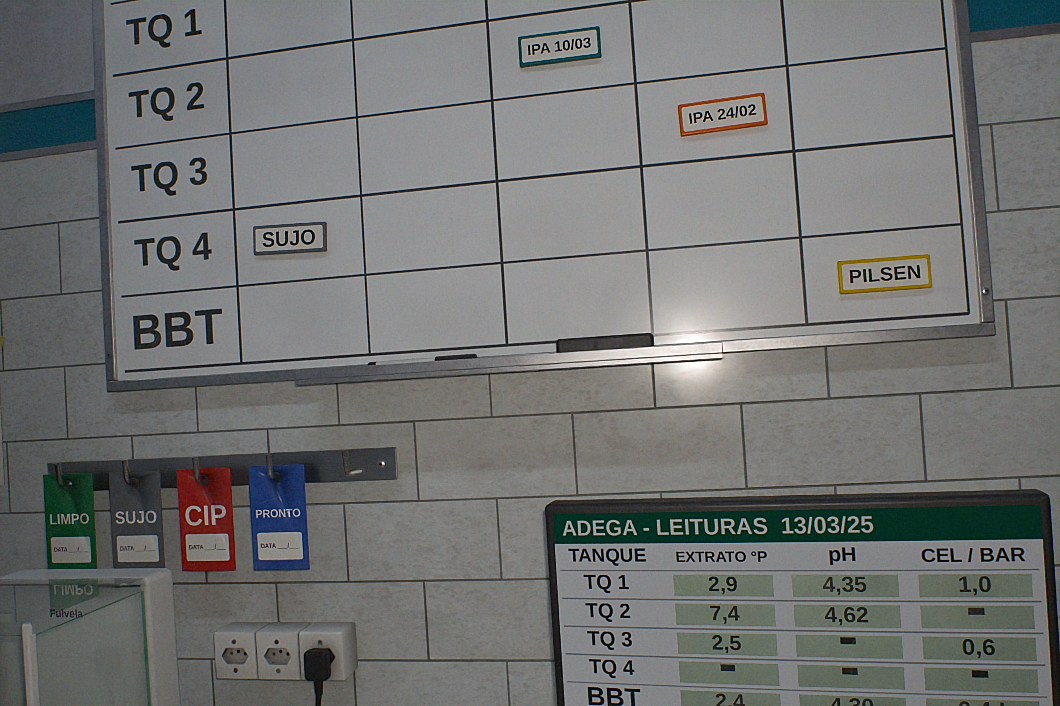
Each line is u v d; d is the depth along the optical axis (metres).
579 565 0.855
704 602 0.820
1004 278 0.937
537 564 1.026
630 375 1.010
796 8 0.968
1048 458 0.925
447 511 1.047
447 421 1.049
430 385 1.054
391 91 1.054
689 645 0.823
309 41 1.076
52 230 1.156
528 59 1.017
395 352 1.047
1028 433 0.929
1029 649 0.739
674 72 0.992
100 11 1.126
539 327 1.015
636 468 1.007
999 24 0.942
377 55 1.059
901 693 0.768
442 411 1.051
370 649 1.062
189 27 1.107
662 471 1.001
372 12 1.061
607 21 1.007
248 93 1.090
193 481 1.065
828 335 0.950
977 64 0.946
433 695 1.046
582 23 1.013
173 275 1.104
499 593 1.034
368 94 1.060
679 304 0.986
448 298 1.036
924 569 0.764
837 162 0.957
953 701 0.755
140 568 0.980
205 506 1.061
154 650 0.933
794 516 0.797
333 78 1.069
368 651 1.063
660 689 0.831
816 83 0.963
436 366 0.974
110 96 1.126
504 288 1.024
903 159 0.944
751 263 0.972
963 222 0.931
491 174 1.029
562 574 0.860
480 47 1.035
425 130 1.046
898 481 0.953
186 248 1.101
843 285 0.947
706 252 0.982
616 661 0.843
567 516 0.859
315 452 1.061
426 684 1.048
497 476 1.037
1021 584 0.741
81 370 1.144
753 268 0.972
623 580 0.842
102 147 1.121
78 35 1.155
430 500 1.052
